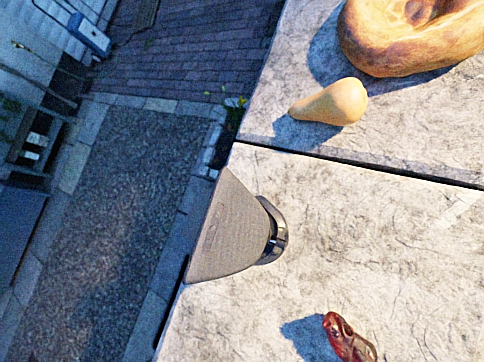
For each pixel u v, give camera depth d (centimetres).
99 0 303.6
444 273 24.5
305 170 34.2
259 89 41.5
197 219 108.4
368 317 26.6
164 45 224.3
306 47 38.9
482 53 27.3
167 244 164.0
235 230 23.3
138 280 169.6
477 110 26.3
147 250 172.2
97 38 247.8
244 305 33.5
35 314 221.5
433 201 26.3
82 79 288.5
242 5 184.6
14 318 236.9
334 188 31.7
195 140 175.1
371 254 27.9
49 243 238.6
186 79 195.9
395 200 28.1
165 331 39.5
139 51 243.0
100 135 241.1
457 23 24.8
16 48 230.8
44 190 270.5
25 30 232.7
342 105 27.7
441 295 24.3
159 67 218.6
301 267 31.2
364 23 30.5
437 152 27.2
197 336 36.0
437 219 25.8
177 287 115.0
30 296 232.9
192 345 36.1
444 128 27.4
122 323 167.2
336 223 30.5
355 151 31.6
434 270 25.0
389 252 27.2
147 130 205.7
